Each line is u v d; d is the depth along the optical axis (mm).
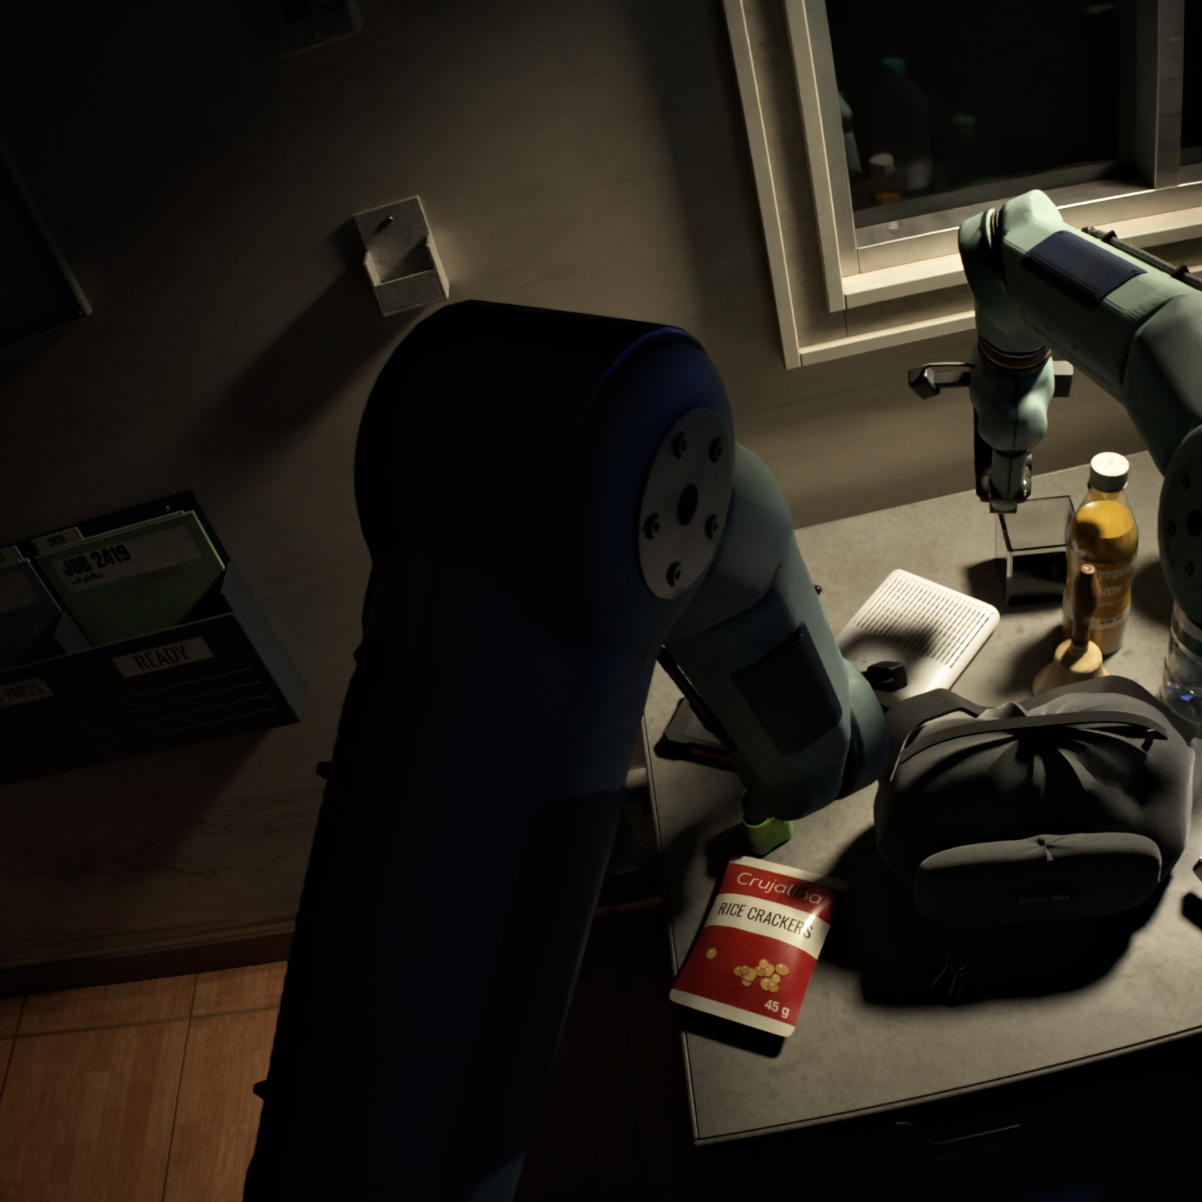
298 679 1440
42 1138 1766
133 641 1302
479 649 309
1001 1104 864
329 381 1156
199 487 1238
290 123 965
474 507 306
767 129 981
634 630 323
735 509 381
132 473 1218
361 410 1183
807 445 1244
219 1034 1848
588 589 304
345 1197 325
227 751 1547
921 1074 796
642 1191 1487
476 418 305
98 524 1259
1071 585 995
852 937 896
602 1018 1703
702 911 952
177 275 1060
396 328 1119
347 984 326
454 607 312
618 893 1823
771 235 1045
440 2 899
